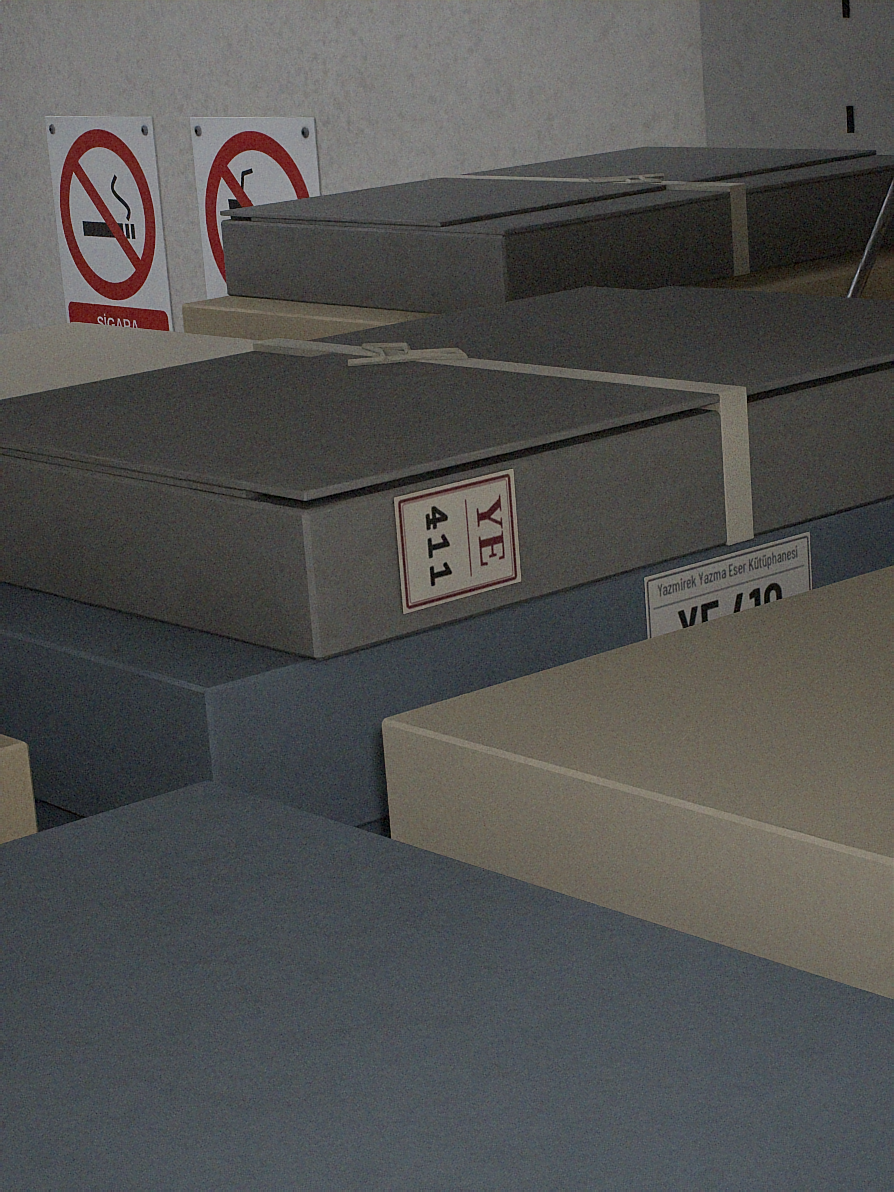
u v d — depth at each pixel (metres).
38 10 2.147
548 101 1.722
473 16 1.759
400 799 0.590
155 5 2.025
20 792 0.593
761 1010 0.419
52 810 0.700
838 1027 0.411
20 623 0.699
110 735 0.661
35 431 0.738
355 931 0.465
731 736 0.558
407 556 0.651
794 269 1.252
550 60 1.713
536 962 0.445
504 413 0.711
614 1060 0.405
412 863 0.497
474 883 0.484
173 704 0.636
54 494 0.713
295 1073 0.409
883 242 1.307
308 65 1.900
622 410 0.702
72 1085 0.411
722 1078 0.396
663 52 1.636
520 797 0.557
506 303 0.930
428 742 0.578
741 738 0.556
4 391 1.076
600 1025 0.418
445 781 0.576
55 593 0.723
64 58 2.133
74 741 0.676
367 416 0.722
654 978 0.435
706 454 0.714
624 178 1.292
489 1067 0.406
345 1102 0.398
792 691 0.586
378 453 0.669
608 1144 0.378
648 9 1.638
